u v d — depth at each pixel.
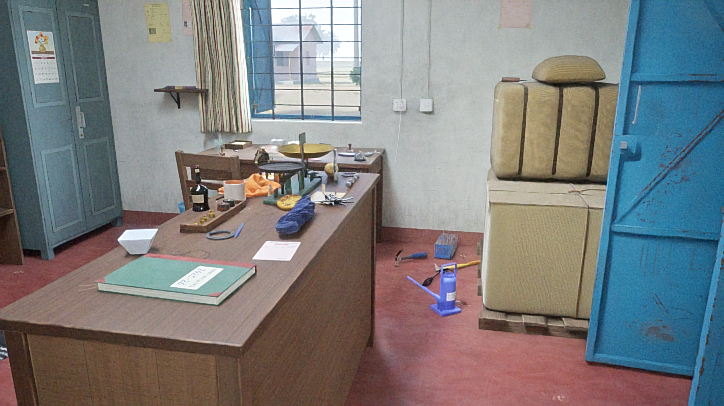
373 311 2.695
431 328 2.942
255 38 4.403
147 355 1.112
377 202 4.209
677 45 2.166
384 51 3.978
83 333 1.099
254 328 1.095
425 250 4.138
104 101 4.413
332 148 2.327
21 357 1.171
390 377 2.489
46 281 3.553
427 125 4.055
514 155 3.306
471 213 4.161
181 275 1.299
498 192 2.973
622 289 2.471
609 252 2.446
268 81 4.826
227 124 4.293
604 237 2.409
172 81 4.380
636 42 2.205
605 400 2.324
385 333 2.888
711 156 2.231
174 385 1.118
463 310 3.153
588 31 3.669
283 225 1.629
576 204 2.732
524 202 2.765
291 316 1.419
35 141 3.731
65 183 4.024
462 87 3.932
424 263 3.875
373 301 2.680
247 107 4.260
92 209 4.334
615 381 2.461
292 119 4.390
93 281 1.324
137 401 1.150
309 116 4.436
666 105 2.231
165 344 1.064
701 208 2.291
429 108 3.983
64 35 3.942
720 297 1.309
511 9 3.728
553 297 2.838
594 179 3.284
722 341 1.339
